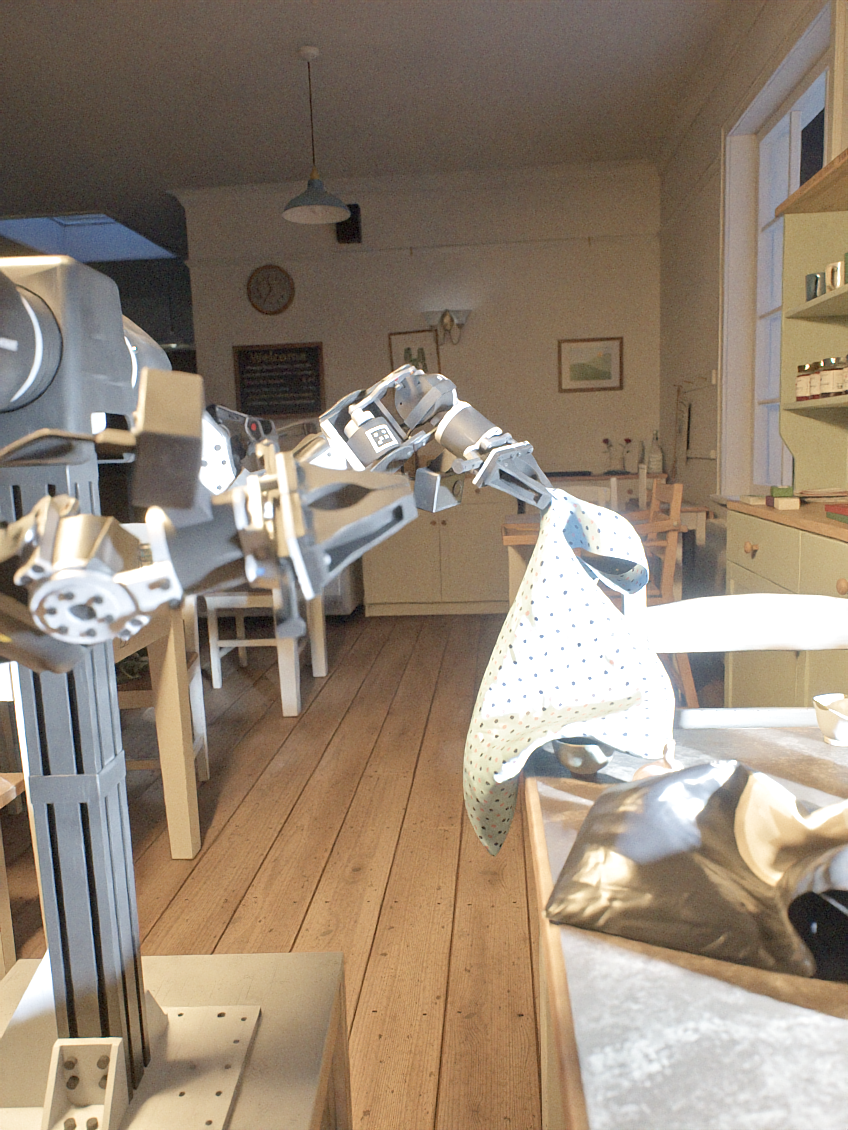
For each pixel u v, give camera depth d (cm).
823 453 257.8
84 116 428.5
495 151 502.0
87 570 46.1
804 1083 43.2
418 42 363.0
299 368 569.9
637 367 553.2
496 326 556.5
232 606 388.0
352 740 316.7
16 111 419.3
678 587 326.8
